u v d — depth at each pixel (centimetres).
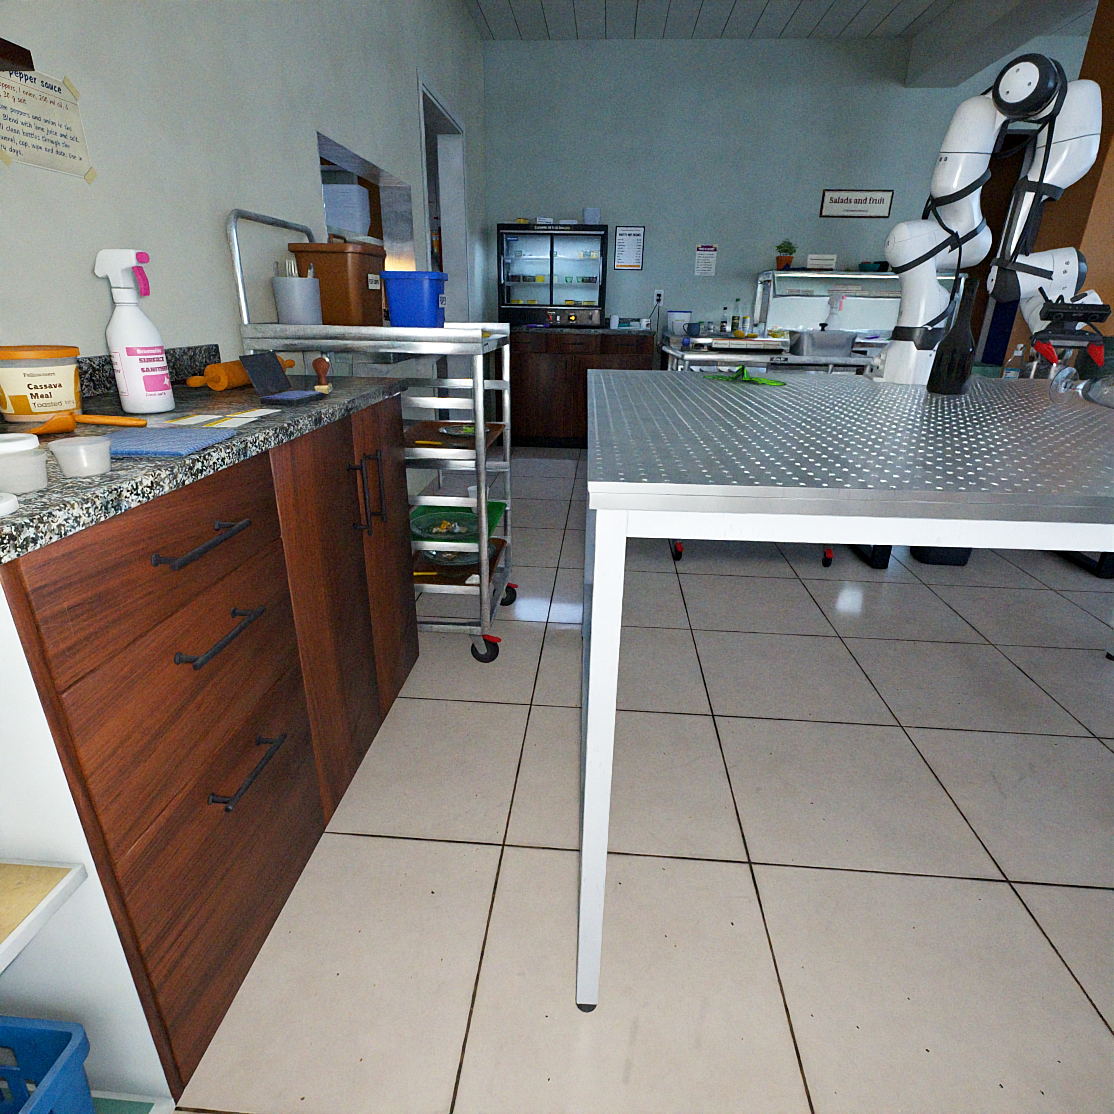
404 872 130.9
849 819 146.6
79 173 120.3
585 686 156.2
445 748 167.4
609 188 498.0
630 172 493.0
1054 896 128.3
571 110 481.0
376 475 147.7
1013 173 576.3
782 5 406.0
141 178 136.6
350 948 115.4
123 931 72.9
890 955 116.0
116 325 100.8
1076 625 239.3
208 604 85.8
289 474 106.5
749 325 526.8
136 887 74.4
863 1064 99.2
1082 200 280.7
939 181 152.5
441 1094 94.5
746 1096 94.9
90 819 67.3
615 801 150.6
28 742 62.7
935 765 164.5
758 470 77.5
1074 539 72.6
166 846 79.4
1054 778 160.7
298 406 115.7
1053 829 144.9
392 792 152.1
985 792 155.6
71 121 118.0
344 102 236.2
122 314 101.1
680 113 476.6
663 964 113.7
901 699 192.0
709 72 466.1
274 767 105.8
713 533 74.1
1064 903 126.8
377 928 119.2
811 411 121.9
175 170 147.0
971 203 152.0
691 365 473.1
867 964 114.3
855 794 154.2
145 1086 82.7
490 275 527.3
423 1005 106.3
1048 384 174.3
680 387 153.5
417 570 212.1
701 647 219.0
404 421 224.9
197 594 84.5
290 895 125.4
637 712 183.6
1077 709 188.8
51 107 113.7
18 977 76.4
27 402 95.4
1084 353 266.6
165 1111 81.9
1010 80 133.9
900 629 233.9
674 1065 98.6
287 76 194.8
